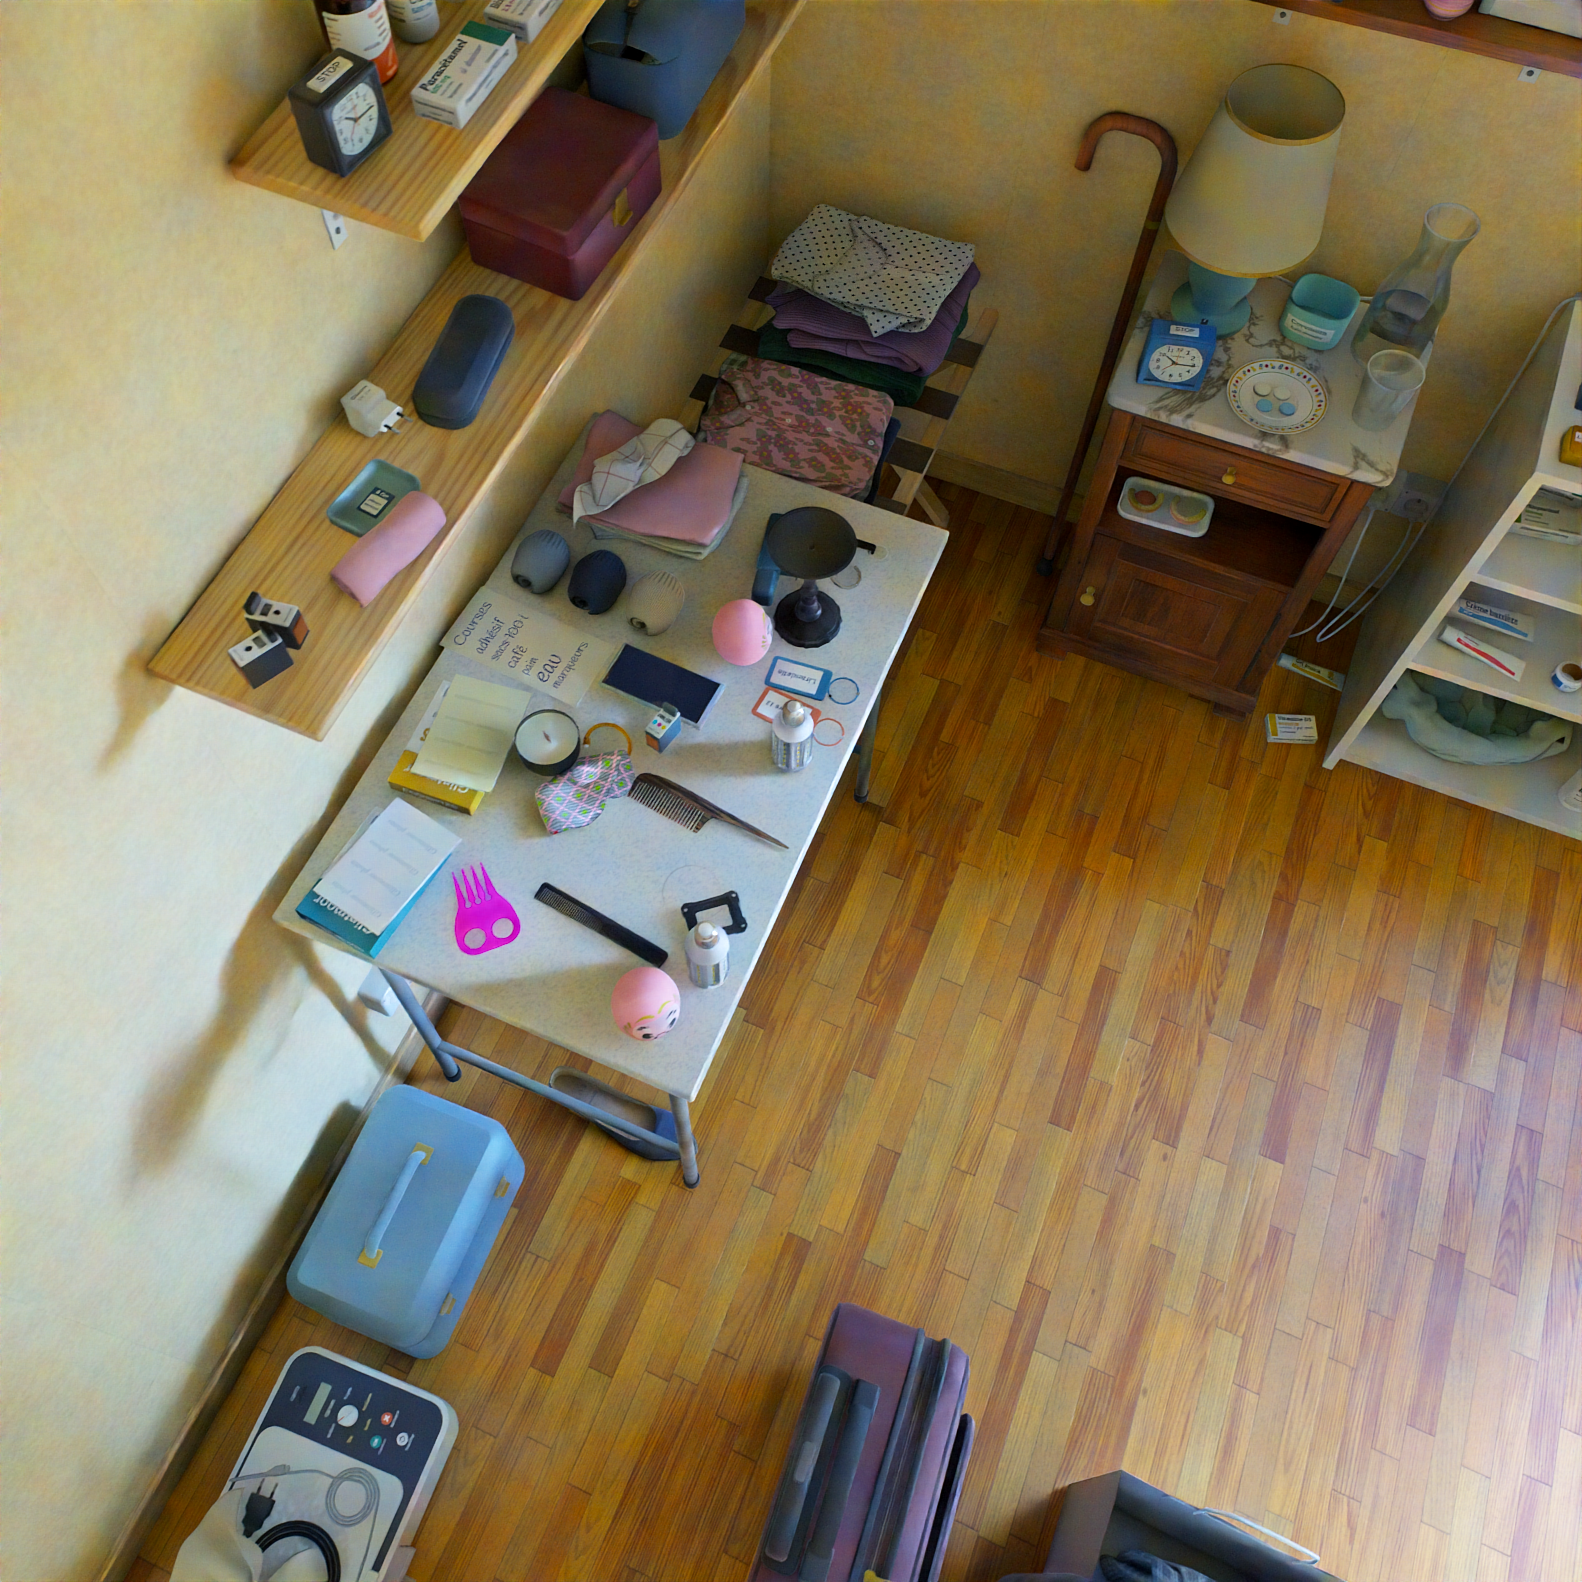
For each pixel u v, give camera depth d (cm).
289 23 122.4
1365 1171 226.0
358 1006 207.6
